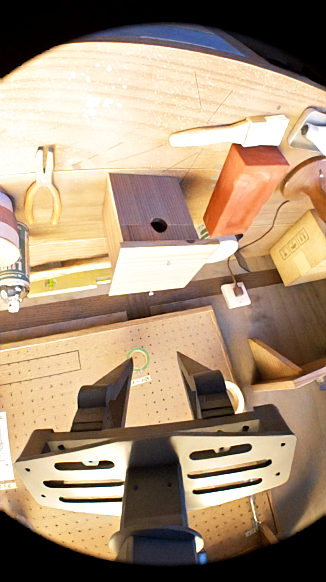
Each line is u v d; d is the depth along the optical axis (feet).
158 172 1.425
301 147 1.407
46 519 1.466
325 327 2.876
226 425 0.406
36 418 1.752
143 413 1.949
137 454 0.354
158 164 1.368
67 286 2.164
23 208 1.353
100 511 0.398
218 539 1.644
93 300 2.355
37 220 1.510
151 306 2.467
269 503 1.833
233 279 2.838
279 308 2.826
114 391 0.535
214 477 0.379
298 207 2.190
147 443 0.348
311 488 2.055
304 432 2.282
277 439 0.360
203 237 2.019
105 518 1.570
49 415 1.783
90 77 0.846
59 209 1.425
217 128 1.190
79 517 1.533
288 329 2.736
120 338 2.155
